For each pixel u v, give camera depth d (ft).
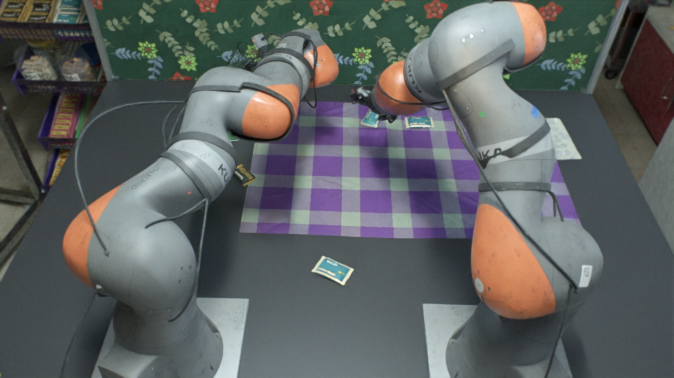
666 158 8.026
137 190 3.504
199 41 6.616
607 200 5.636
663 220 7.654
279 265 4.994
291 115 4.143
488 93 3.228
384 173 5.857
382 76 4.548
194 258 3.485
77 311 4.626
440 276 4.938
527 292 3.199
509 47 3.227
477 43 3.203
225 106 4.008
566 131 6.357
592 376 4.297
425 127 6.370
